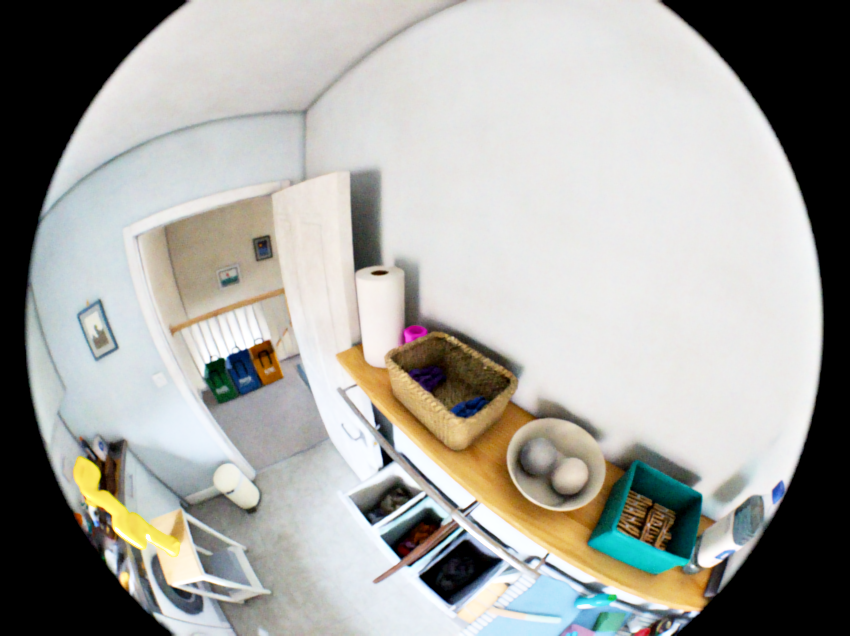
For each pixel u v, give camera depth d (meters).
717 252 0.146
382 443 0.506
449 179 0.457
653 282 0.242
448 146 0.425
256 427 1.976
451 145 0.419
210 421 1.146
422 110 0.428
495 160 0.367
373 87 0.501
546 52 0.192
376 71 0.465
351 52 0.423
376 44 0.395
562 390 0.414
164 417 0.872
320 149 0.860
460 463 0.391
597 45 0.125
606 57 0.131
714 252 0.150
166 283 1.834
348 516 1.392
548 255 0.364
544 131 0.280
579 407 0.392
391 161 0.565
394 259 0.694
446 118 0.397
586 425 0.386
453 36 0.273
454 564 0.782
